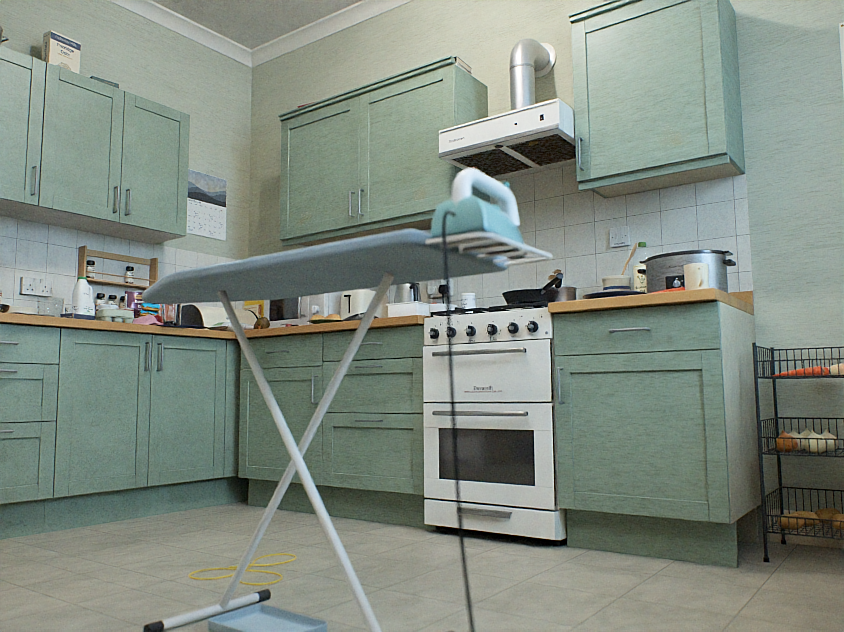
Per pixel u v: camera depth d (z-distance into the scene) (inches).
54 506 118.04
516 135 116.01
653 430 94.71
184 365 137.87
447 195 130.37
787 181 108.09
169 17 165.52
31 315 113.13
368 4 161.30
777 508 105.18
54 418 116.40
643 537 96.70
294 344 136.37
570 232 128.61
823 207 104.88
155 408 131.71
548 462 102.15
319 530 117.13
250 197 183.30
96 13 152.18
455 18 148.59
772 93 110.39
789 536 103.41
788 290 106.77
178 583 84.43
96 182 136.48
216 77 177.62
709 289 90.12
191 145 170.03
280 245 174.93
